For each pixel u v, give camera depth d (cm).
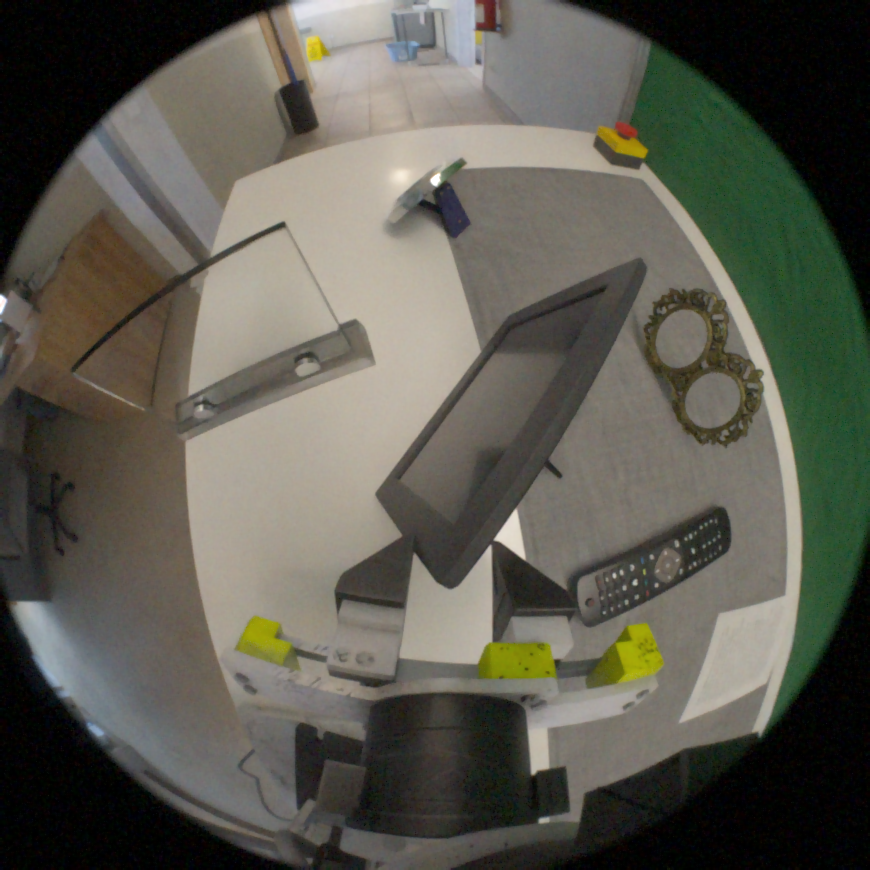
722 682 20.0
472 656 24.8
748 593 22.7
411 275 33.4
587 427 28.6
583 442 28.3
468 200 35.8
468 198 35.9
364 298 33.0
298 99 134.4
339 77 210.2
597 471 27.6
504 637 11.5
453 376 30.5
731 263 30.4
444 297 32.5
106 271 81.6
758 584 22.7
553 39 61.6
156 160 53.6
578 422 28.7
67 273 57.6
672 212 35.2
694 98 16.1
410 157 39.2
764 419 27.1
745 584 23.1
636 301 31.3
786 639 19.1
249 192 40.5
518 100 134.2
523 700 7.7
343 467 29.2
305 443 29.9
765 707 15.8
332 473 29.1
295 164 41.3
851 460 13.4
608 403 28.9
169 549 106.0
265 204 38.9
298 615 26.4
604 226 34.1
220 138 86.0
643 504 26.6
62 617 96.4
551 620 11.0
